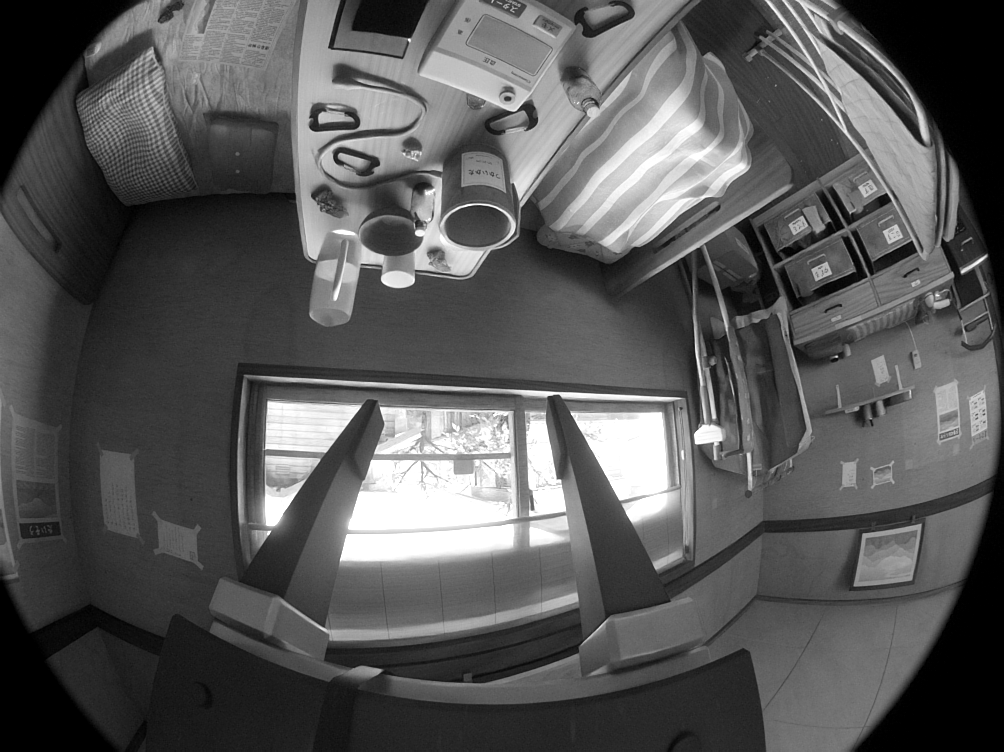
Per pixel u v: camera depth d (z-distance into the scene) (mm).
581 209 808
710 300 1738
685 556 1203
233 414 695
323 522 82
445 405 1010
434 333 983
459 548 883
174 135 383
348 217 530
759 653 839
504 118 352
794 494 1362
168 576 499
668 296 1522
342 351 866
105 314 540
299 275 860
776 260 1338
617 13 169
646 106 474
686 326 1527
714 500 1338
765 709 438
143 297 624
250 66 339
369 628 713
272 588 58
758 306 1681
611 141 605
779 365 1042
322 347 846
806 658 568
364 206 509
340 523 92
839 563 889
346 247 508
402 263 602
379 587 769
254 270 805
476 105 326
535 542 972
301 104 278
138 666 285
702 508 1287
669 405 1435
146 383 600
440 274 754
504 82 247
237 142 514
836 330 896
